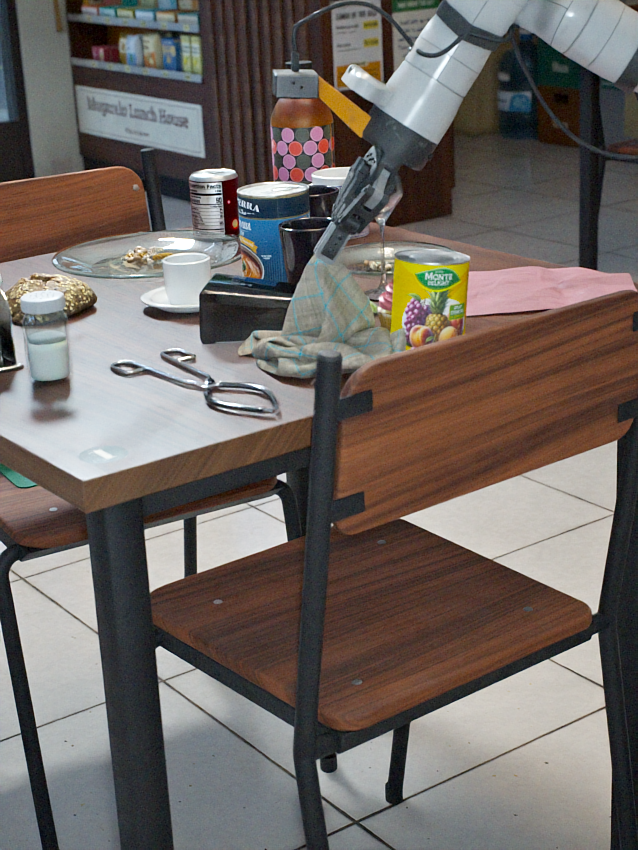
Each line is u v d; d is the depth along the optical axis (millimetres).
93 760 2319
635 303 1541
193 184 2138
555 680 2479
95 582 1430
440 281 1545
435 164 5703
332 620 1707
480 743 2312
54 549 1996
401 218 5672
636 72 1509
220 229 2147
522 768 2243
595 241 4354
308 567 1405
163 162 6342
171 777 2265
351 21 5331
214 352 1656
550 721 2362
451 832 2103
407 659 1615
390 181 1533
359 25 5354
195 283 1807
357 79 1499
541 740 2312
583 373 1534
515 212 5798
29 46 6671
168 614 1741
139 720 1459
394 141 1525
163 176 6393
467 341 1410
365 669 1599
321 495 1368
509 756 2275
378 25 5401
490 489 3247
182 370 1601
